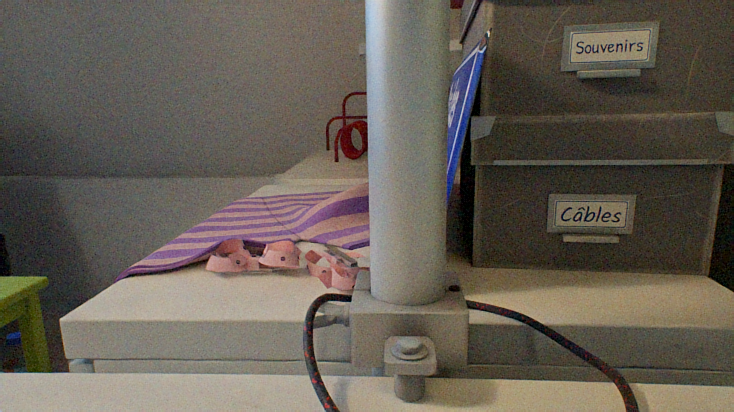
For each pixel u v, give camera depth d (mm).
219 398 259
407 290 276
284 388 266
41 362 1021
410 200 264
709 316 343
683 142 392
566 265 432
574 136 403
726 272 470
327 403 240
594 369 340
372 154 271
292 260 426
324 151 1449
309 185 886
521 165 419
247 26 1344
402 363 243
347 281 380
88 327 360
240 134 1649
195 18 1333
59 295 1868
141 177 1769
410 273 273
